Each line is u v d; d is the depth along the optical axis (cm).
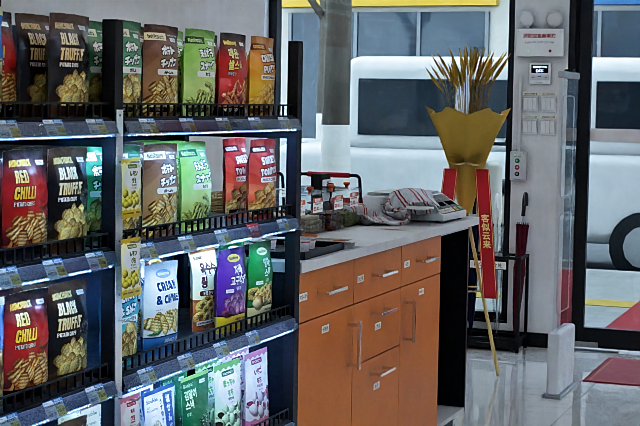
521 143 779.5
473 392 657.9
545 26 770.2
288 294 395.8
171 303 334.5
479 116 680.4
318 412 421.7
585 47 766.4
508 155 788.8
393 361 485.4
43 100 292.9
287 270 395.4
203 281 367.5
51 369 290.9
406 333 497.4
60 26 287.3
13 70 282.2
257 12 832.4
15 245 274.7
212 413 373.1
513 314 777.3
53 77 285.9
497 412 615.8
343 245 437.7
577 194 773.5
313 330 415.0
